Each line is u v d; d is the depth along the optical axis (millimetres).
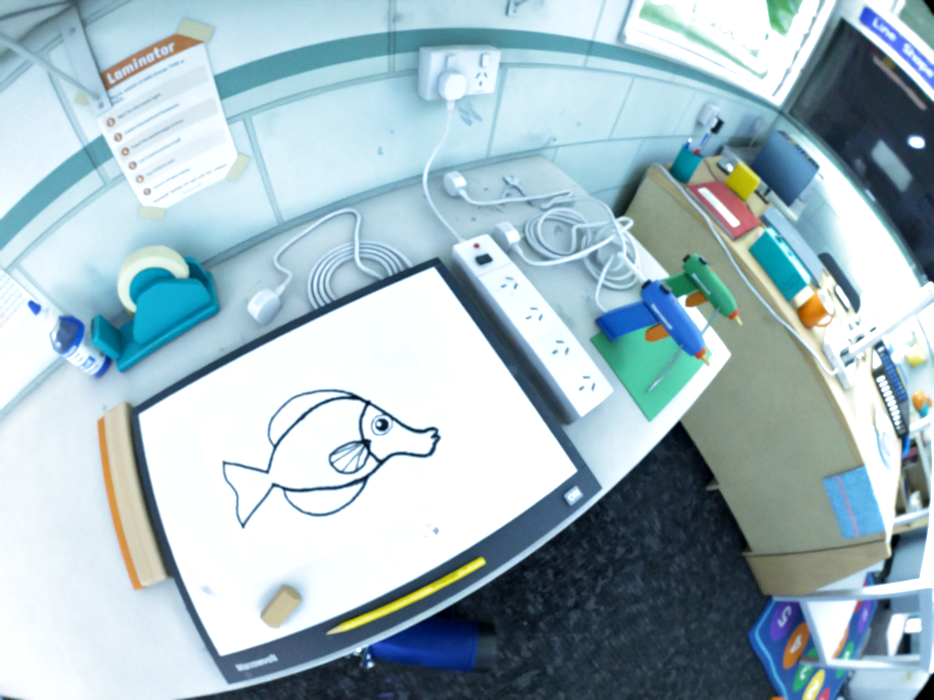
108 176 230
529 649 808
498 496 314
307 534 276
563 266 500
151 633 194
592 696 701
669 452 1174
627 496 1085
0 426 232
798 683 500
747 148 1189
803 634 669
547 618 866
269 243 473
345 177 475
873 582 679
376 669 738
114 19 104
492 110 503
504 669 768
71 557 199
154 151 255
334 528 283
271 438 316
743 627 776
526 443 342
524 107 527
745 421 856
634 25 511
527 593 909
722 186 860
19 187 133
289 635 223
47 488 230
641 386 414
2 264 157
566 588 919
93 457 279
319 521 284
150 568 223
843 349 539
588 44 440
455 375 371
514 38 387
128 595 209
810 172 772
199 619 208
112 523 248
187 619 220
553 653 799
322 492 298
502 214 542
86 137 175
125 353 339
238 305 416
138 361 350
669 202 841
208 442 302
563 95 537
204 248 413
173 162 284
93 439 290
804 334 605
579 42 431
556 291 475
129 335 352
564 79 501
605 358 429
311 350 368
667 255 938
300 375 352
